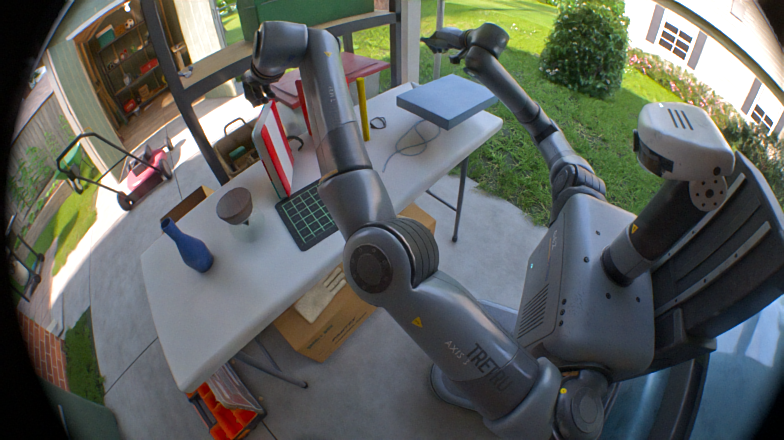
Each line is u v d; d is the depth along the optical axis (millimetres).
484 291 1254
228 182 669
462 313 247
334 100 302
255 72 337
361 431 846
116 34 1811
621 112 2538
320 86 300
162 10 2489
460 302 254
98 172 1974
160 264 487
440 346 240
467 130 815
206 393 814
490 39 460
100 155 1436
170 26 2907
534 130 662
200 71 510
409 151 741
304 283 498
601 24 2055
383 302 264
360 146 311
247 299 460
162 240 533
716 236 186
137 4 1926
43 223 1218
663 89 4201
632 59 4619
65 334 654
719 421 156
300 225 574
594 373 229
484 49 474
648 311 249
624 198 1654
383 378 997
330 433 828
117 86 2593
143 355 865
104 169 1878
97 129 1395
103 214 1507
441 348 240
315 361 1026
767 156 1065
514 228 1491
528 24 5994
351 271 273
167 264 490
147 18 249
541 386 207
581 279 290
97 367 678
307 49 310
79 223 1385
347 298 911
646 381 430
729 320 143
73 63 743
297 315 860
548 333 295
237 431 756
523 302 467
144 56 2804
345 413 891
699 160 117
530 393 212
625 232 258
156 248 516
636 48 4380
